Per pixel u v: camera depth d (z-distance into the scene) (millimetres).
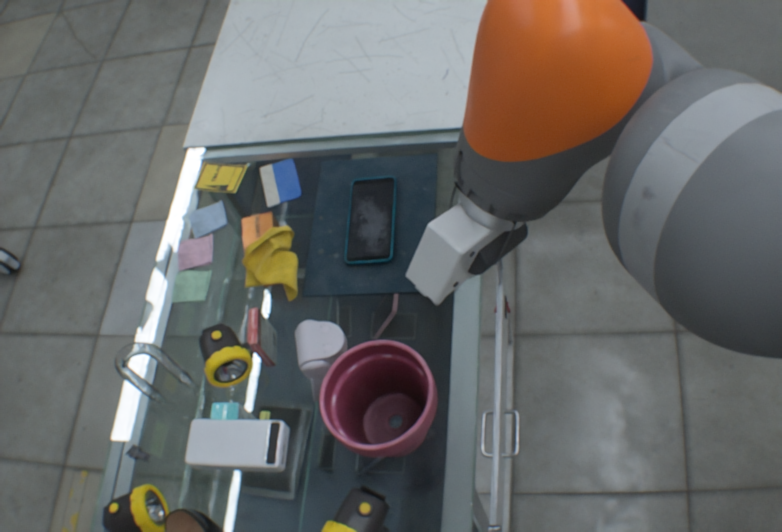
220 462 977
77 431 2163
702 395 1840
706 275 326
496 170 550
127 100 2931
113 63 3092
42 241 2617
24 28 3448
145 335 1154
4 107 3123
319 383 997
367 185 1193
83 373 2271
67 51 3233
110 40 3193
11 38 3429
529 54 463
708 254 323
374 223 1151
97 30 3265
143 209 2586
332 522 868
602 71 461
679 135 346
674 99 360
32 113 3043
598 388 1915
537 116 489
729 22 1990
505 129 513
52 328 2393
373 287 1103
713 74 366
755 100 338
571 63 456
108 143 2816
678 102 357
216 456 982
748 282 312
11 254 2520
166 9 3221
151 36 3134
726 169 319
